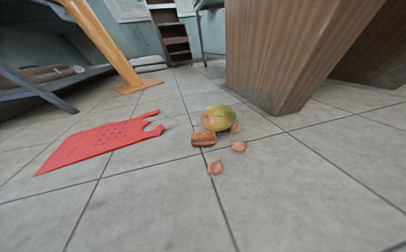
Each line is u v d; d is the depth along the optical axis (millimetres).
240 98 679
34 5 865
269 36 364
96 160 397
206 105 652
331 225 205
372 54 581
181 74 1441
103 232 232
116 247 212
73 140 497
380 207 218
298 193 251
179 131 480
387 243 182
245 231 211
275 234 204
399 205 217
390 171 267
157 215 246
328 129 397
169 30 1693
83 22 741
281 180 277
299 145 355
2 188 345
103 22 1542
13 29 1057
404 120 393
